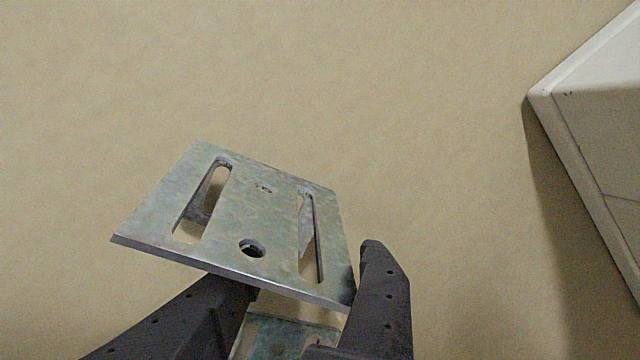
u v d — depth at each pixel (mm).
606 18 212
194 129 166
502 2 194
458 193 205
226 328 88
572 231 229
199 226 173
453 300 214
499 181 210
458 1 188
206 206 172
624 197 189
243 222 105
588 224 231
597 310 244
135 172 163
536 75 206
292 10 169
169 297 174
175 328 76
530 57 203
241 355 187
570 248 230
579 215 228
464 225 209
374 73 183
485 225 212
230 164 141
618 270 243
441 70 191
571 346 243
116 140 159
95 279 165
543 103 192
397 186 195
